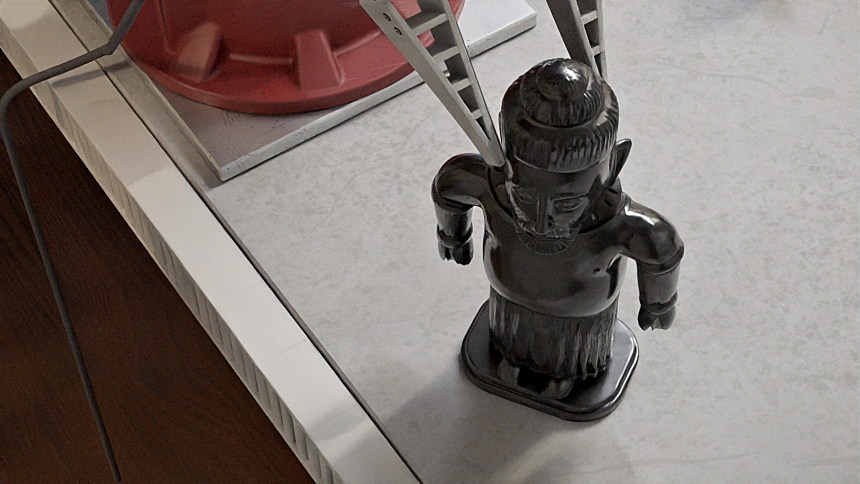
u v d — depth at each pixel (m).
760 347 0.848
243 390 1.783
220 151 0.924
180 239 0.905
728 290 0.871
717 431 0.819
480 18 0.982
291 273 0.885
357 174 0.926
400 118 0.951
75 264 1.892
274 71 0.946
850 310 0.861
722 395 0.832
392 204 0.912
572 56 0.732
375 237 0.898
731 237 0.892
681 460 0.810
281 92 0.936
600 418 0.825
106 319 1.845
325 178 0.925
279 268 0.887
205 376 1.795
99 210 1.940
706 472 0.805
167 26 0.944
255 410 1.767
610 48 0.980
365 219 0.906
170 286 1.870
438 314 0.866
